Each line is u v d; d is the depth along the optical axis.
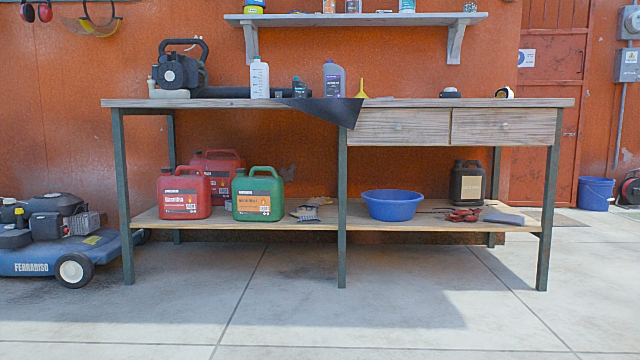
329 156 2.395
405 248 2.387
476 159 2.368
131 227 1.844
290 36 2.296
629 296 1.757
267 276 1.973
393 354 1.332
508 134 1.695
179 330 1.479
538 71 3.283
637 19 3.168
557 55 3.247
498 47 2.267
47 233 1.938
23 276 1.972
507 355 1.326
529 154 3.390
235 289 1.826
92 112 2.403
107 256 1.950
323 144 2.385
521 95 3.326
